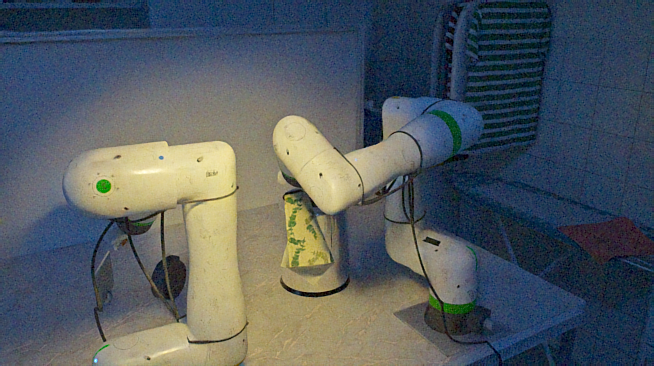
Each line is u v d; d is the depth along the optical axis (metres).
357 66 2.505
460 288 1.445
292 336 1.497
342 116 2.552
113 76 1.979
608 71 2.300
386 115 1.434
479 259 1.450
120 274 1.846
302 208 1.390
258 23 2.597
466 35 2.348
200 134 2.214
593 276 2.533
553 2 2.480
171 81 2.093
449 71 2.456
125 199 0.874
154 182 0.886
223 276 1.031
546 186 2.687
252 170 2.386
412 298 1.688
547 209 2.337
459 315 1.473
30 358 1.408
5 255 1.961
